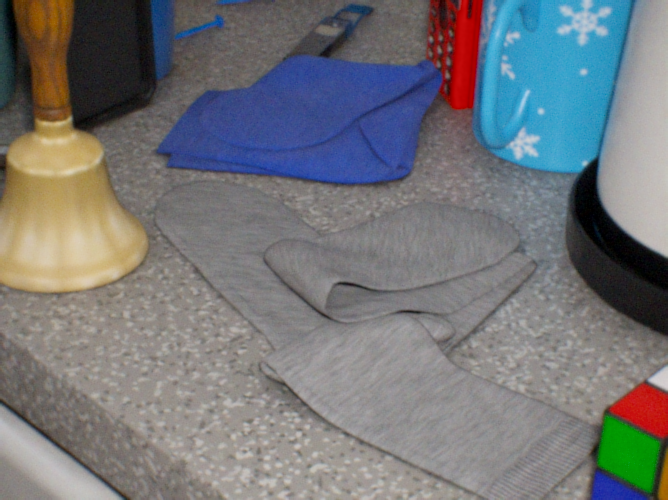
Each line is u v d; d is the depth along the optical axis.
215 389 0.617
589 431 0.597
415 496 0.562
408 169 0.784
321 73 0.859
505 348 0.650
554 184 0.785
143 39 0.839
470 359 0.642
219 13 0.975
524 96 0.779
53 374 0.626
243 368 0.630
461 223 0.727
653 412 0.493
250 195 0.757
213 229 0.726
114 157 0.793
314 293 0.643
